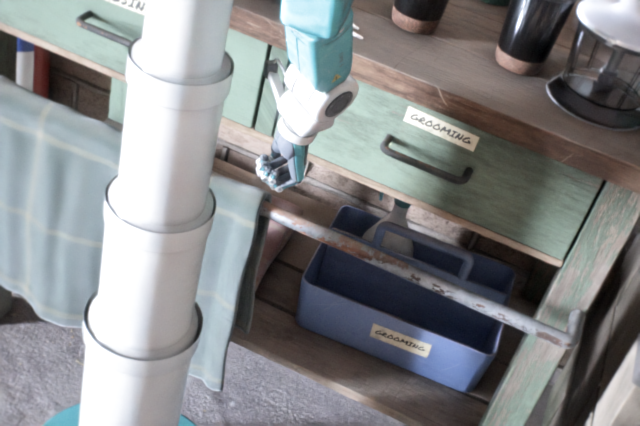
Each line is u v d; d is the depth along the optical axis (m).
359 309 1.609
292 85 0.936
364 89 1.247
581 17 1.164
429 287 1.282
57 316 1.577
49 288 1.553
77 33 1.385
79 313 1.573
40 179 1.439
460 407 1.622
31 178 1.458
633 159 1.147
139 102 0.995
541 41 1.225
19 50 1.965
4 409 1.697
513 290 1.918
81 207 1.446
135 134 1.021
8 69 1.525
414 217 1.987
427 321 1.747
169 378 1.244
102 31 1.315
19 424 1.679
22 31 1.432
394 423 1.882
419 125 1.242
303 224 1.314
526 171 1.217
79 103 2.188
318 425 1.833
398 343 1.625
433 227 1.981
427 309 1.731
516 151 1.208
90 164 1.398
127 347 1.196
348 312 1.623
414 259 1.680
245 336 1.640
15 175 1.465
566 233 1.242
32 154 1.435
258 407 1.835
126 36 1.353
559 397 1.883
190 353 1.237
